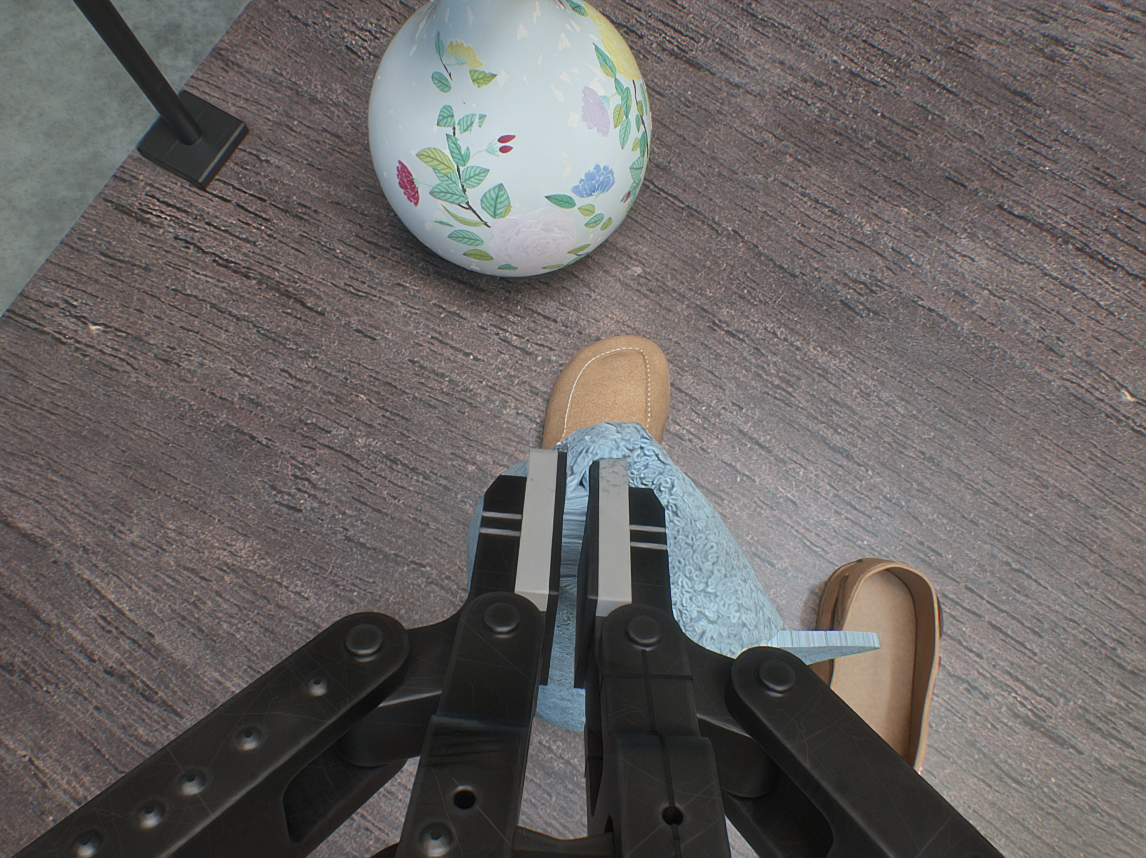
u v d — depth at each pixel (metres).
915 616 0.591
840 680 0.581
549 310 0.656
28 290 0.664
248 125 0.697
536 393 0.640
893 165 0.684
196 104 0.688
